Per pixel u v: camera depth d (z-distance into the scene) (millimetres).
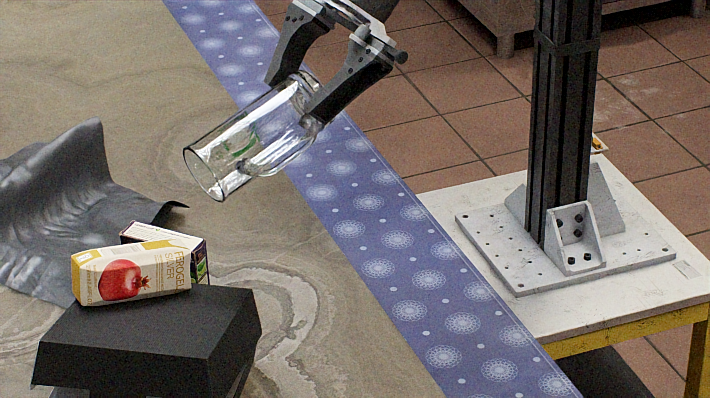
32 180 1651
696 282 2022
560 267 2029
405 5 3810
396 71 3520
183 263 1409
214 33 2065
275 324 1523
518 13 3466
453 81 3476
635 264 2045
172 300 1409
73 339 1327
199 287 1439
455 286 1576
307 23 1438
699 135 3259
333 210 1698
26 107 1898
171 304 1400
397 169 3166
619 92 3424
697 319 2025
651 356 2641
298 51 1454
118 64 1990
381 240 1648
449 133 3285
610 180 2235
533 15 3483
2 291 1577
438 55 3584
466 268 1602
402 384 1443
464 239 2114
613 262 2046
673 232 2120
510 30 3481
